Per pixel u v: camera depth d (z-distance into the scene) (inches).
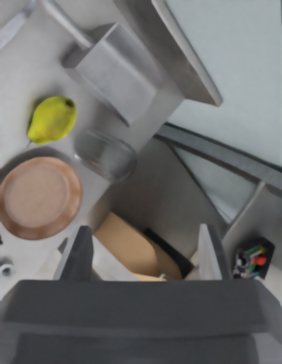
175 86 21.38
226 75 16.72
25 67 16.42
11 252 22.33
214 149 26.36
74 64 15.61
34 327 4.11
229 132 23.42
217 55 15.59
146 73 19.11
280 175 20.86
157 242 40.39
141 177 38.30
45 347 3.91
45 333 4.07
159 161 38.31
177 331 3.76
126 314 4.07
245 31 12.67
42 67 16.86
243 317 3.70
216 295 4.08
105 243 37.05
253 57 13.66
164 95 21.41
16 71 16.33
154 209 41.81
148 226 42.81
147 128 22.25
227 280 4.27
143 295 4.29
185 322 3.82
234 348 3.47
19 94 17.17
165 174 39.75
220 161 25.66
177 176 40.83
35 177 20.22
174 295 4.21
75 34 14.75
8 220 20.56
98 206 37.59
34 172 20.02
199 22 14.17
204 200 45.54
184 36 16.11
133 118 21.26
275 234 26.32
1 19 14.34
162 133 31.88
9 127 17.97
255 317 3.66
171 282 4.41
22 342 4.01
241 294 4.01
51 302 4.40
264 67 13.70
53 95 18.12
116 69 18.76
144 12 15.27
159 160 38.24
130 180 37.79
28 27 15.17
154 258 32.03
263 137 19.73
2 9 14.11
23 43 15.57
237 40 13.45
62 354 3.80
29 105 17.80
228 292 4.09
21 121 18.11
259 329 3.55
